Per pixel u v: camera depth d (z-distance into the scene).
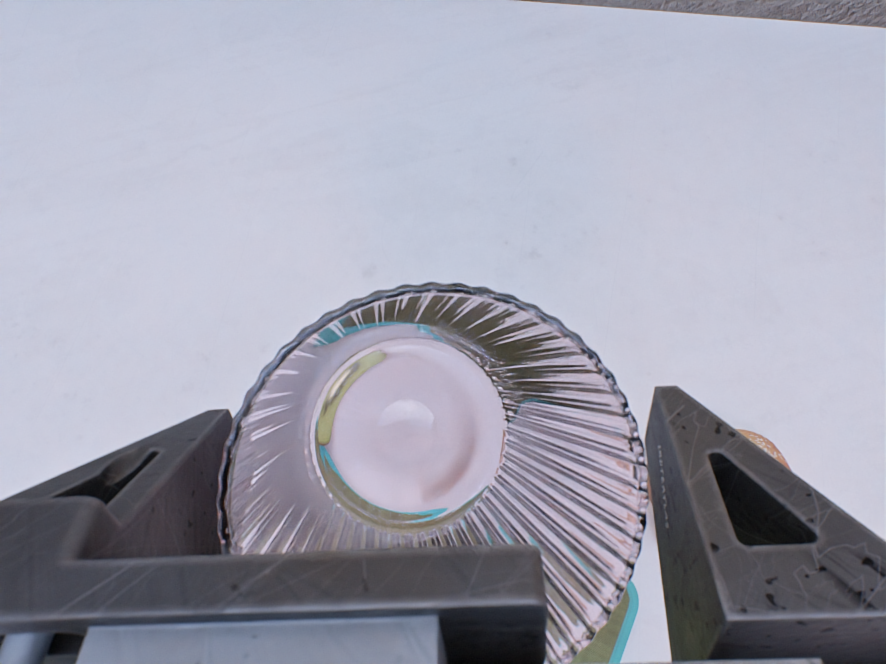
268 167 0.521
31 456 0.435
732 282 0.463
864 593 0.095
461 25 0.573
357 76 0.555
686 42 0.554
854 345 0.441
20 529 0.085
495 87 0.544
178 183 0.519
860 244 0.471
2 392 0.454
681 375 0.438
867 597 0.094
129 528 0.094
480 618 0.075
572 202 0.495
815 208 0.484
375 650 0.073
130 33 0.587
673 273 0.468
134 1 0.603
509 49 0.560
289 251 0.489
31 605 0.077
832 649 0.101
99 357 0.461
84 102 0.557
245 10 0.592
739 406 0.427
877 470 0.408
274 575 0.077
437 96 0.542
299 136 0.532
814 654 0.102
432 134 0.527
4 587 0.079
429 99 0.541
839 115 0.517
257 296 0.475
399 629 0.074
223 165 0.524
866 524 0.395
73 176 0.526
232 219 0.503
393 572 0.076
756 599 0.095
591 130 0.522
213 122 0.542
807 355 0.439
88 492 0.107
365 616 0.075
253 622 0.076
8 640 0.079
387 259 0.483
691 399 0.124
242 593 0.076
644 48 0.553
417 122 0.532
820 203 0.486
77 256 0.496
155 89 0.559
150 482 0.104
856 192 0.488
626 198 0.495
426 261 0.481
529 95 0.539
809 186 0.492
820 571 0.097
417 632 0.074
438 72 0.553
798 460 0.412
